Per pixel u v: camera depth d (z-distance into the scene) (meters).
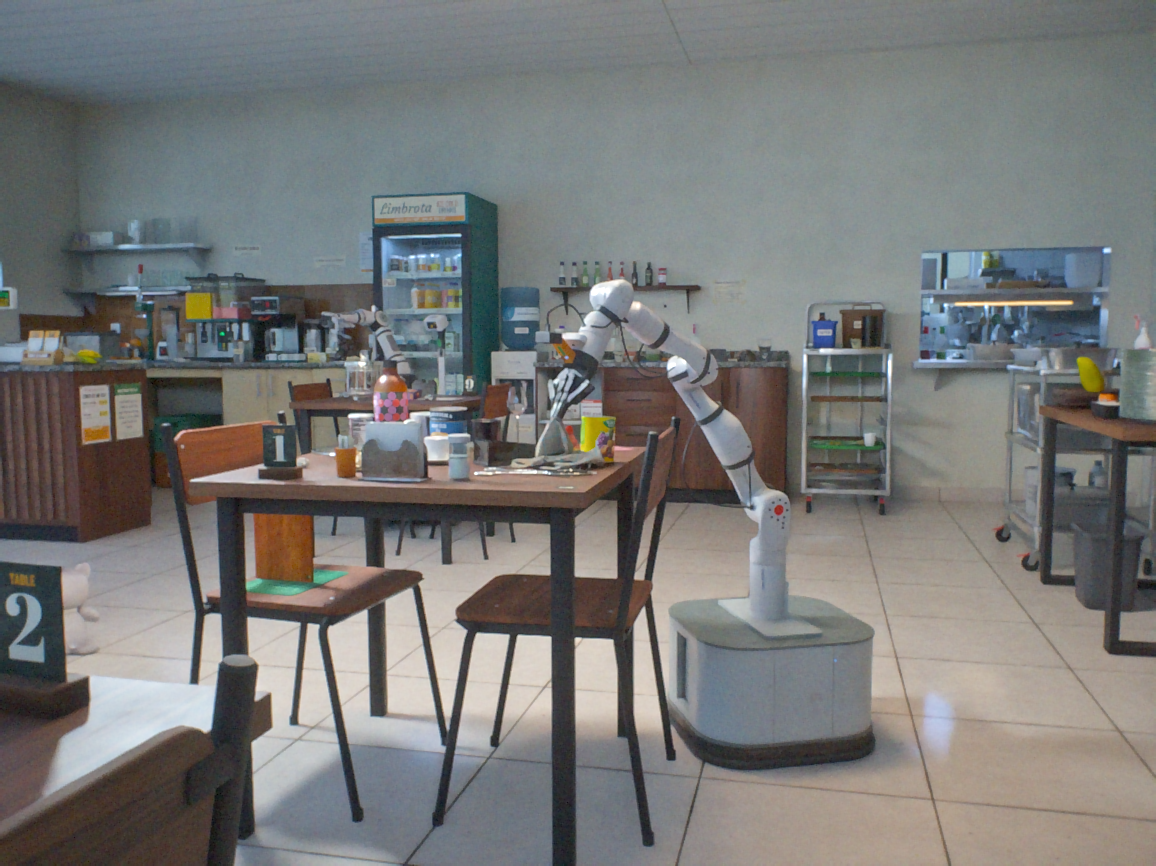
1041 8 5.473
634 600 2.186
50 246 7.404
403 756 2.465
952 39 6.029
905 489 6.467
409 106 7.008
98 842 0.450
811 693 2.390
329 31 5.825
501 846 2.021
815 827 2.095
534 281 6.915
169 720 0.706
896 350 6.410
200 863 0.538
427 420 2.468
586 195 6.779
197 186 7.439
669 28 5.795
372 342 6.672
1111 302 6.100
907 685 2.962
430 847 2.018
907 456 6.453
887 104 6.290
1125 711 2.746
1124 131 6.000
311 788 2.289
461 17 5.585
